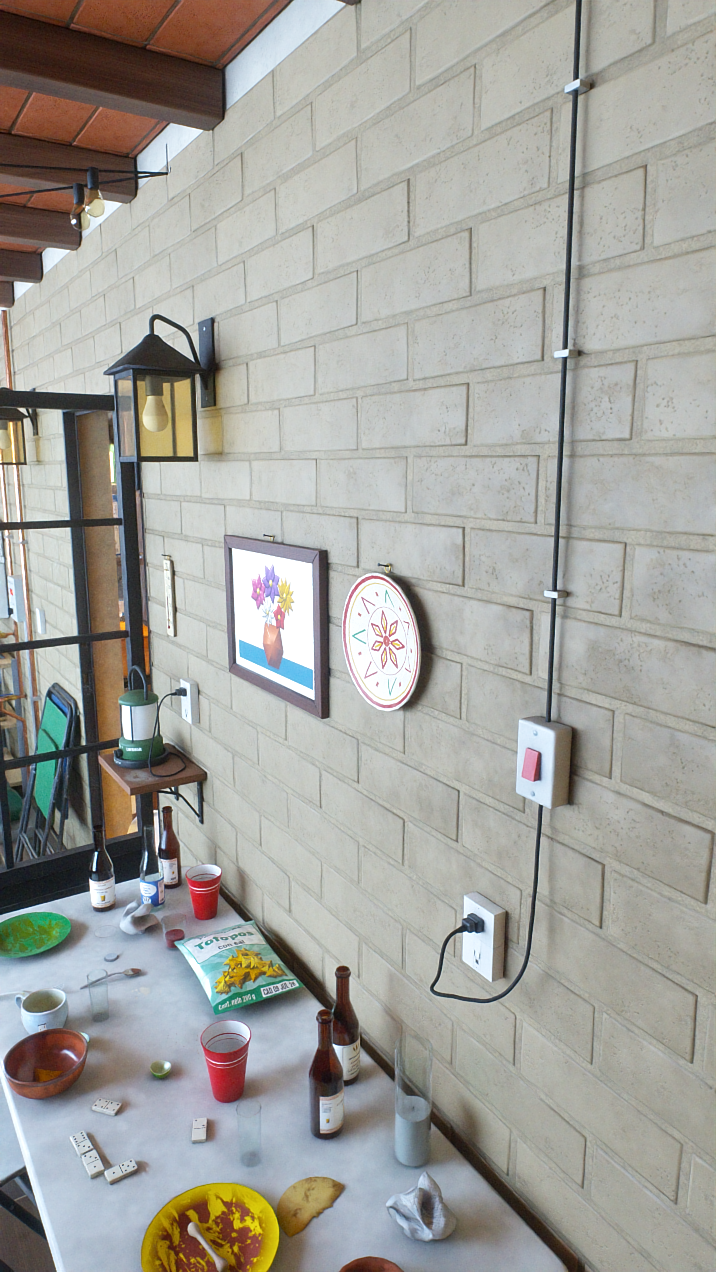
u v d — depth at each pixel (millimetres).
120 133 2050
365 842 1578
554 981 1166
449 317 1198
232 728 2072
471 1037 1353
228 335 1840
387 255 1313
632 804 1010
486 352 1140
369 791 1537
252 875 2066
